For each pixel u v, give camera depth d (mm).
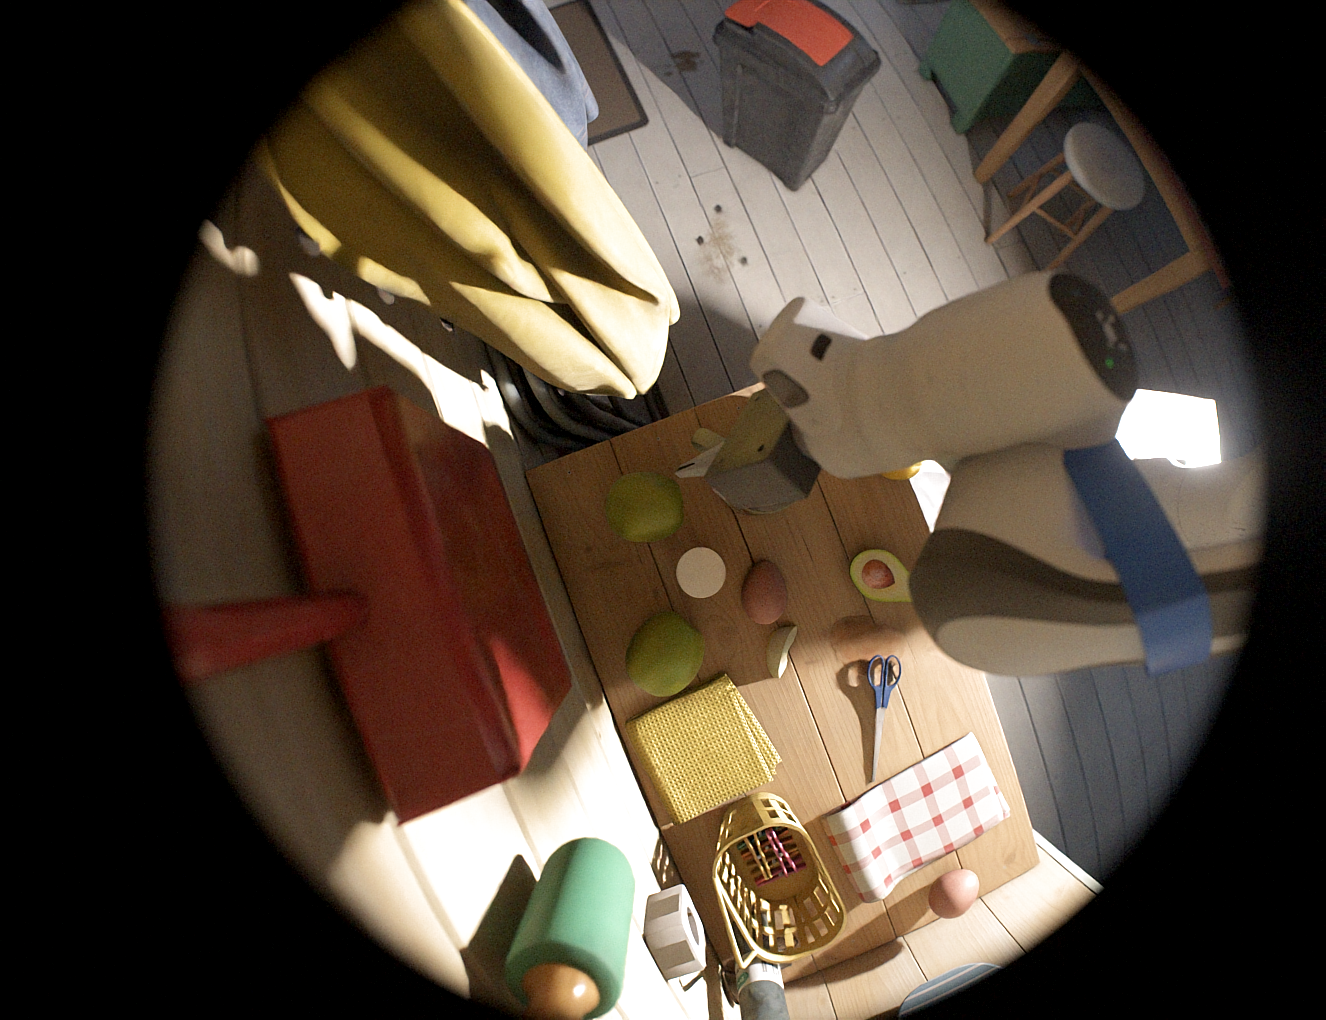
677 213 1628
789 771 639
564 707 494
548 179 237
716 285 1610
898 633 659
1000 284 234
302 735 184
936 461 314
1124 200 1206
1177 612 175
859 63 1208
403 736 210
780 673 637
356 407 231
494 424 619
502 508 399
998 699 1520
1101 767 1508
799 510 669
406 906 192
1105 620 199
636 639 585
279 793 158
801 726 645
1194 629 175
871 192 1658
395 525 228
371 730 205
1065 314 202
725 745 628
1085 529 235
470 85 179
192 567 159
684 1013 421
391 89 198
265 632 141
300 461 216
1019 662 233
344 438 226
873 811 628
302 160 212
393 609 220
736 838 535
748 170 1650
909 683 653
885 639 657
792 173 1559
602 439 902
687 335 1592
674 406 1571
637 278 377
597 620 649
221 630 121
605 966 214
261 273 254
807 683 650
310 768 180
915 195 1662
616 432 968
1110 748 1518
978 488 267
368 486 227
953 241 1651
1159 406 694
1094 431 236
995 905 603
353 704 205
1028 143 1704
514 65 293
